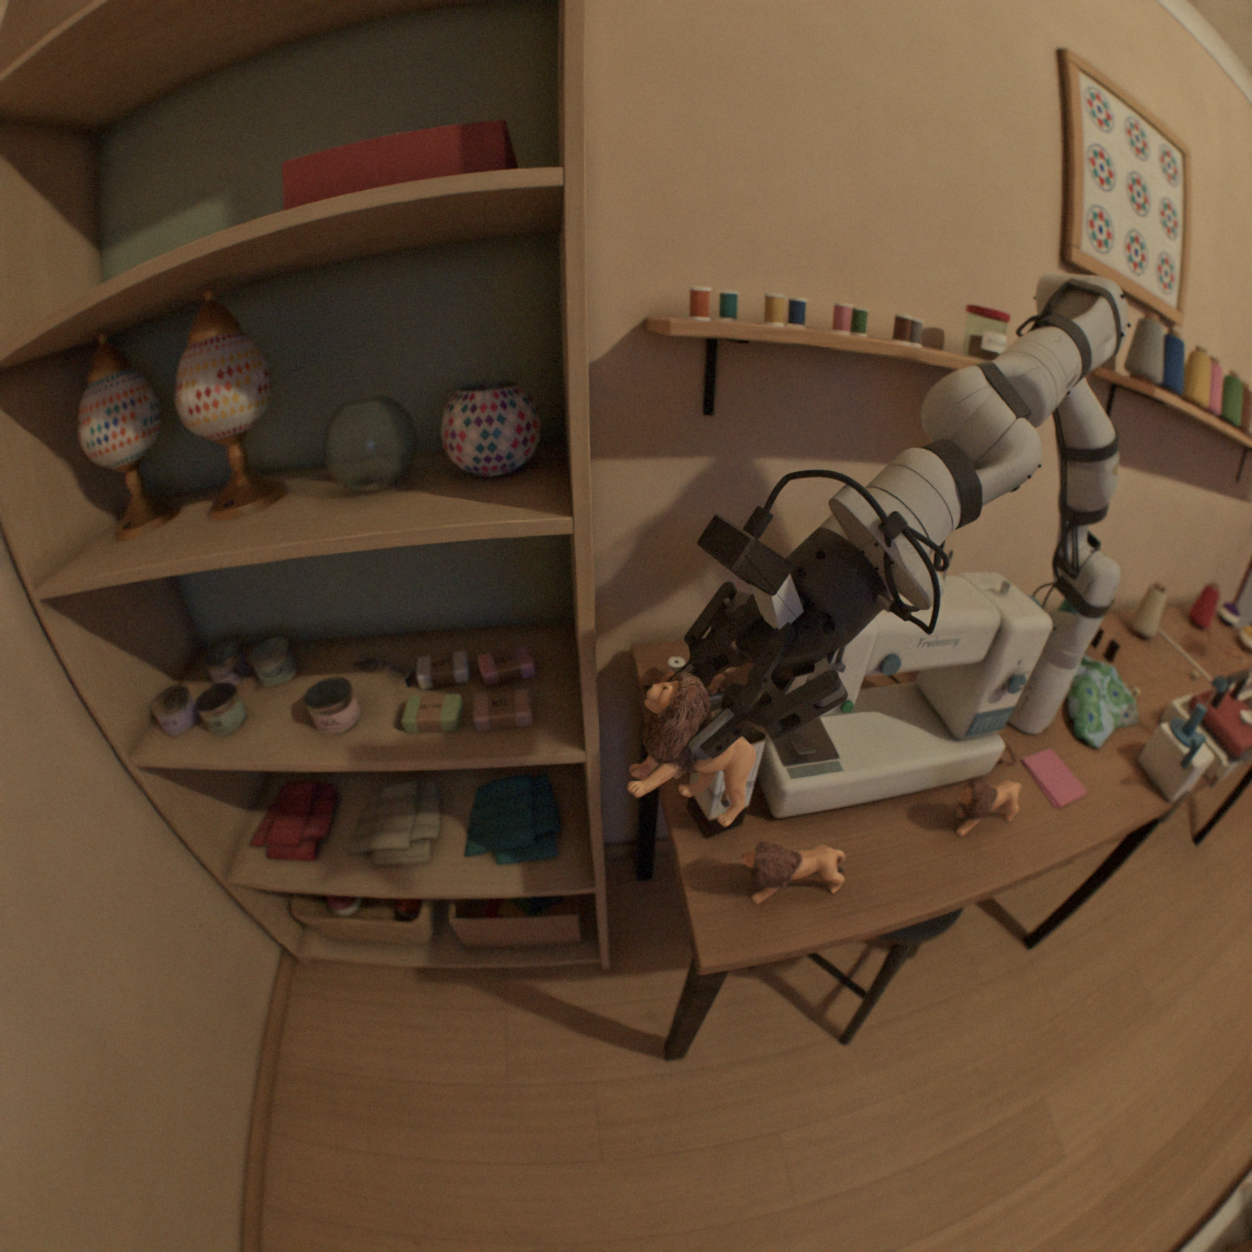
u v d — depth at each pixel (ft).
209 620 2.760
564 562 2.861
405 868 2.963
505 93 1.486
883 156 1.776
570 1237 1.964
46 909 1.313
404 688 2.581
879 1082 2.764
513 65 1.402
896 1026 3.122
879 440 2.710
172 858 2.411
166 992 1.966
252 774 3.299
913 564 0.935
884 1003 3.306
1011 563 3.298
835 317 1.955
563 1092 2.895
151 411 1.645
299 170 1.037
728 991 3.556
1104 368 2.432
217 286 1.537
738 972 3.688
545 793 3.401
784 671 1.134
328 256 1.625
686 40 1.422
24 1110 0.614
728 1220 2.041
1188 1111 1.452
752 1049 3.137
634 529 2.895
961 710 2.093
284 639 2.640
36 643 1.556
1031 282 2.135
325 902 3.711
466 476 2.038
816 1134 2.511
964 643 1.839
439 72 1.370
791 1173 2.287
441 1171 2.297
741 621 1.225
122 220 1.357
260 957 3.078
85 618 1.785
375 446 2.369
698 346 2.361
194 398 1.495
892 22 1.256
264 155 1.425
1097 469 1.558
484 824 3.233
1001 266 2.095
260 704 2.440
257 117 1.290
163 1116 1.447
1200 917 2.985
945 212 1.937
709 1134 2.607
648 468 2.705
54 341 1.118
